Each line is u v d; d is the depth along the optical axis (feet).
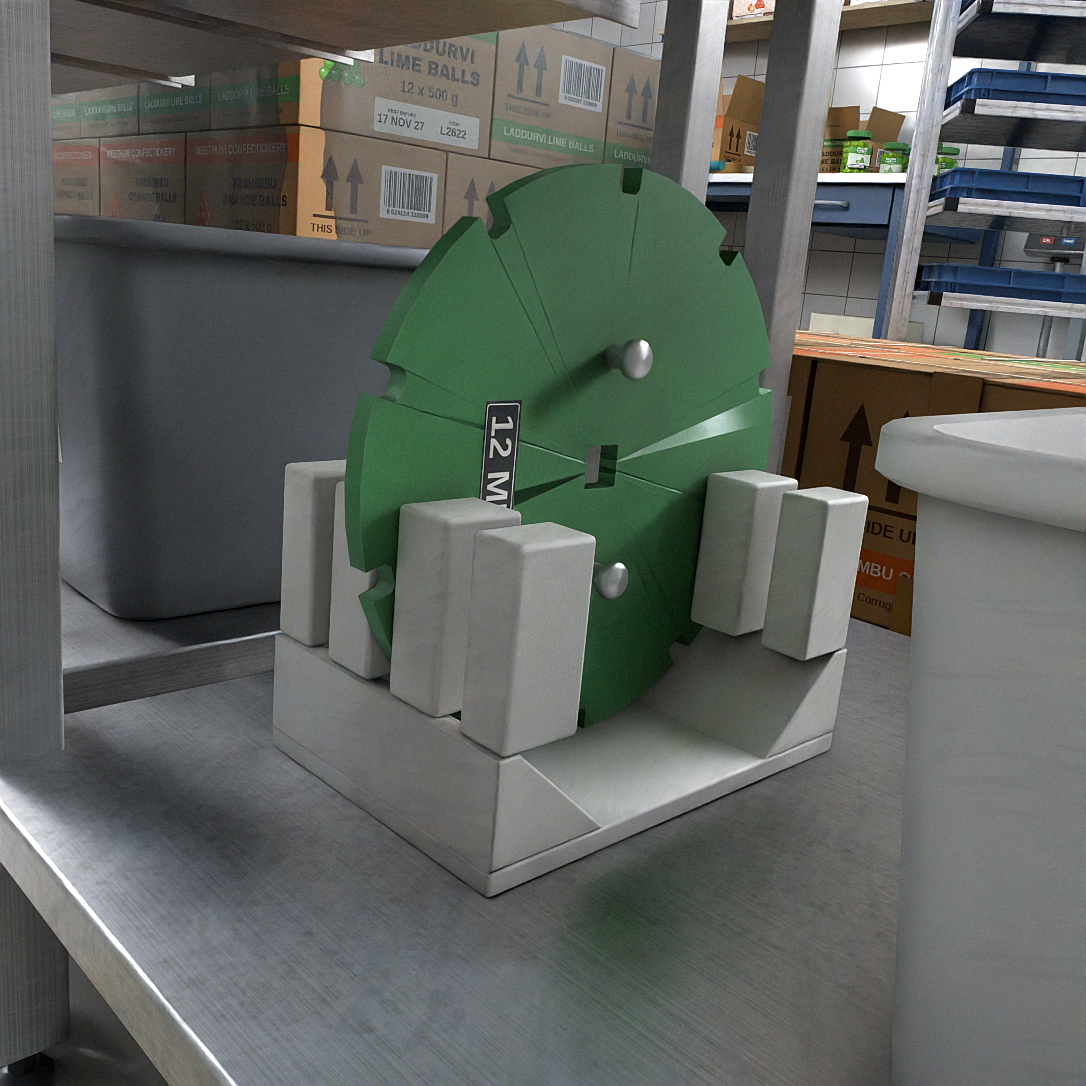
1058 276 7.099
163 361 2.199
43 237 1.552
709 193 12.830
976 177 6.999
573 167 1.595
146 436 2.227
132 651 2.198
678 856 1.598
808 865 1.606
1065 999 0.888
